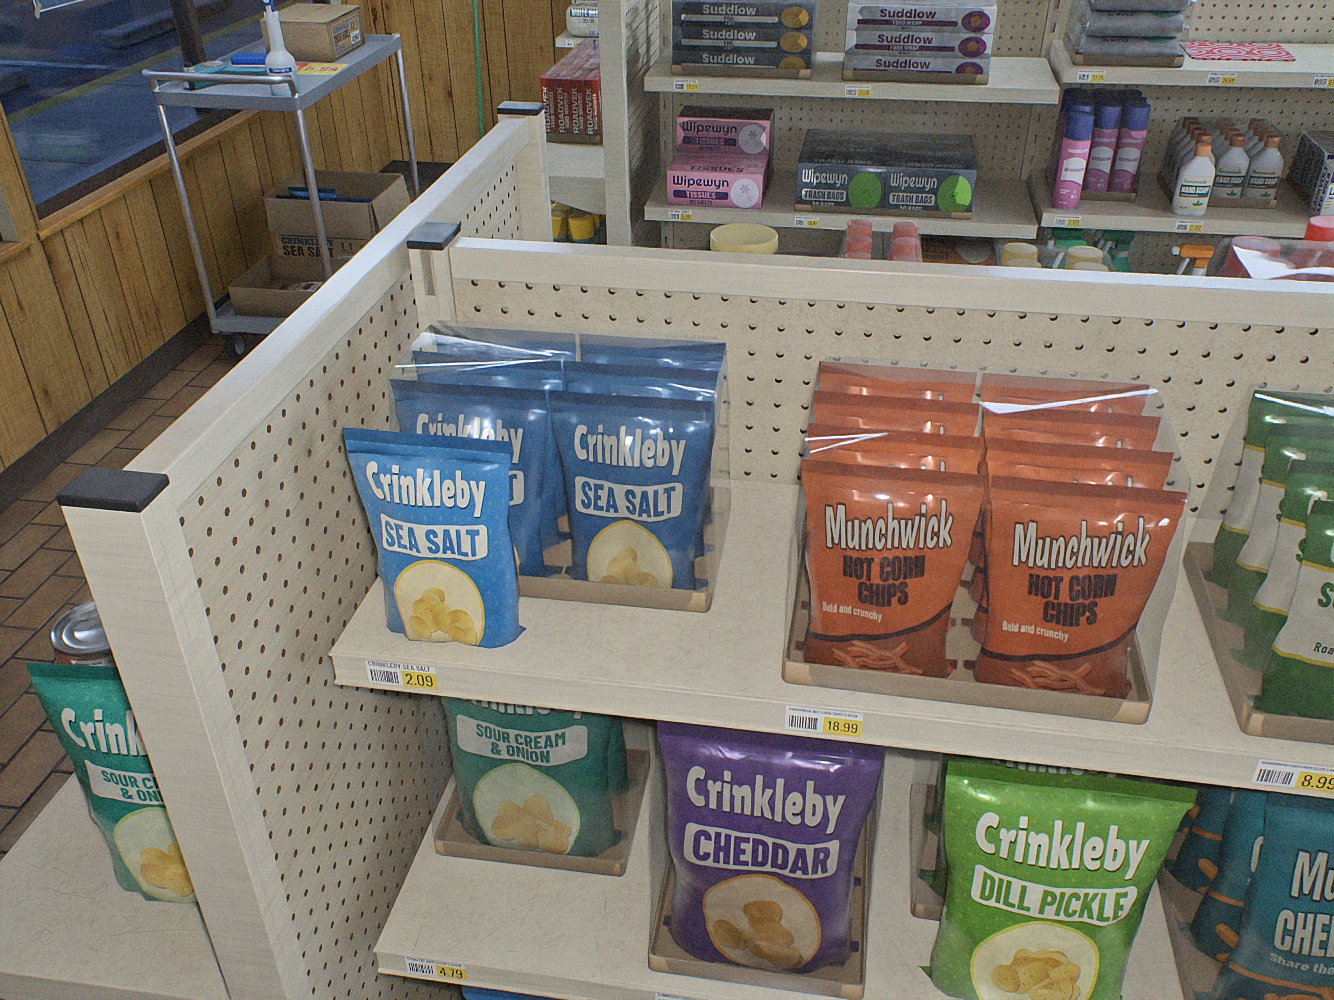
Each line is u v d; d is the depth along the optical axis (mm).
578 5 4657
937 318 999
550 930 1058
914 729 842
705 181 2725
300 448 932
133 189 3623
